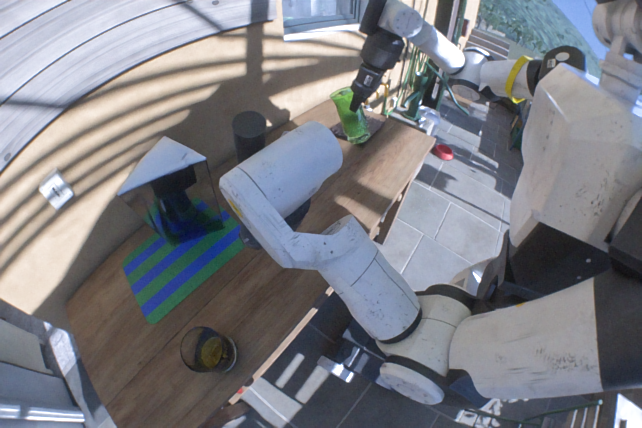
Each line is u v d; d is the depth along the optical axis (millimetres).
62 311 464
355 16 1090
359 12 1088
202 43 508
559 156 137
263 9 555
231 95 699
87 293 497
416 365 183
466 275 505
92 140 407
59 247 420
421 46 400
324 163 223
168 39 413
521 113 2267
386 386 911
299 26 867
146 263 568
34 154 274
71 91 286
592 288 79
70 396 769
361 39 1062
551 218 156
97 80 329
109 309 477
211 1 424
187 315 489
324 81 1042
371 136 896
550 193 153
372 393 1021
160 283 533
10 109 166
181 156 426
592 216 106
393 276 224
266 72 753
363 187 733
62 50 212
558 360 80
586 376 56
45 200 343
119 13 269
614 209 84
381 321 214
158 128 556
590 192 105
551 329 97
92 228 505
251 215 188
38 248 354
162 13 353
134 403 341
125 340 433
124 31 310
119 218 577
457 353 172
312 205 690
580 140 104
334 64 1022
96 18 233
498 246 1535
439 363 179
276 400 1008
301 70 881
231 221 655
